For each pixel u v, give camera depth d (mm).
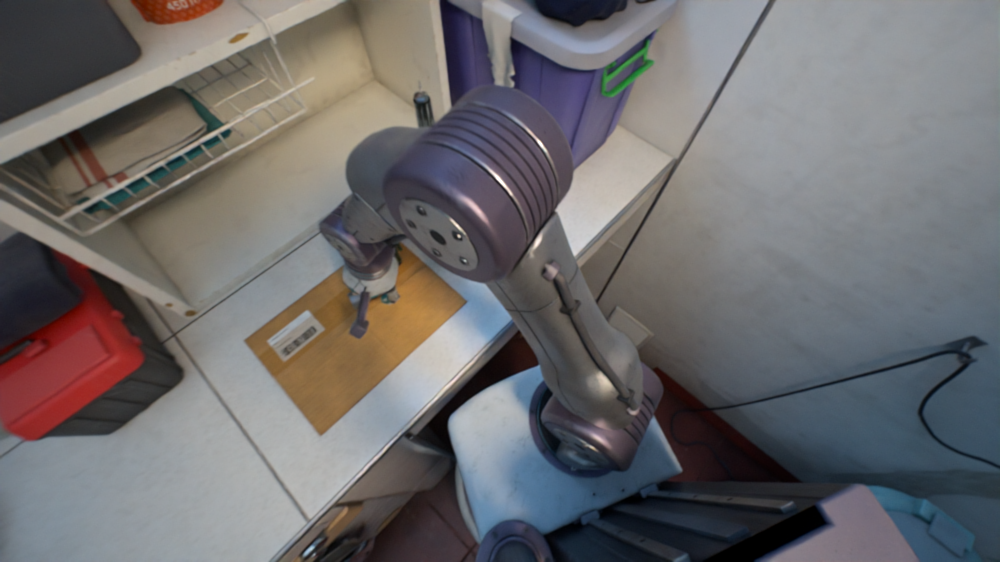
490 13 551
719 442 1433
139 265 561
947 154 514
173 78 416
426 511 1316
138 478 520
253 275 663
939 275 612
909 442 867
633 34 528
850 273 709
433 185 176
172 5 423
